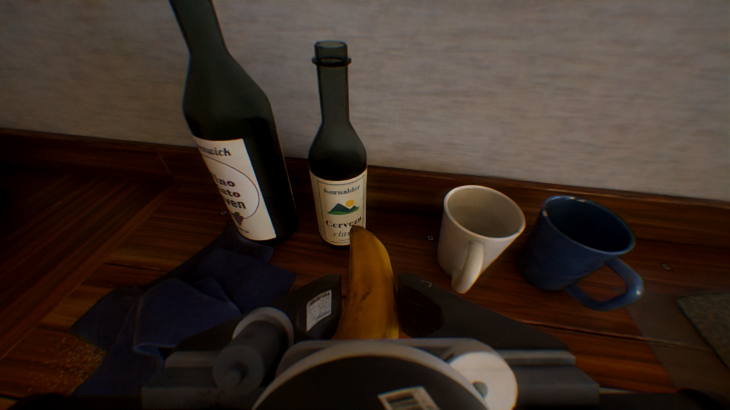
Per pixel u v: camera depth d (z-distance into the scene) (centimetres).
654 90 25.2
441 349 5.6
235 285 28.2
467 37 24.3
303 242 34.0
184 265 30.6
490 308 28.2
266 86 30.2
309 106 31.2
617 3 21.4
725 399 6.4
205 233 34.6
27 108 37.1
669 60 23.5
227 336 8.2
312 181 26.8
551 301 29.0
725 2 20.5
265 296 27.9
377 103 29.8
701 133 27.4
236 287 28.0
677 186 31.9
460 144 31.9
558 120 28.4
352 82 28.6
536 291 29.9
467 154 32.7
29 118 38.4
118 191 40.2
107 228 34.8
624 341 26.1
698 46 22.6
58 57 31.2
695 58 23.1
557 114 28.0
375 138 32.9
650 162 30.3
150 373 20.9
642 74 24.5
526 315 27.8
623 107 26.6
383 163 35.4
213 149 22.7
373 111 30.5
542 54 24.5
